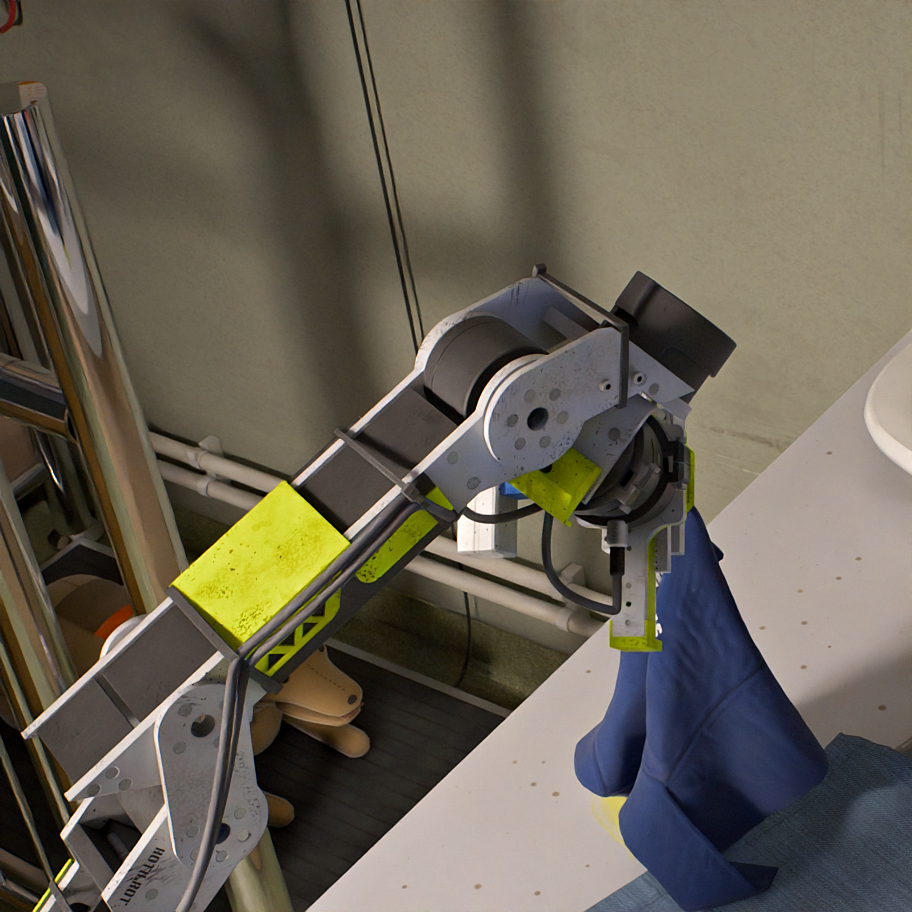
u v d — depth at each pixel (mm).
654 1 2022
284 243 2580
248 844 981
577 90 2148
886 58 1904
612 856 1384
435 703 2734
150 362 2911
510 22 2148
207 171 2586
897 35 1882
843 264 2076
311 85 2382
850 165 1999
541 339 1025
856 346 2129
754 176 2077
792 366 2197
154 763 930
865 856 1359
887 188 1989
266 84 2427
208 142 2552
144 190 2686
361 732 2661
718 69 2025
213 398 2871
